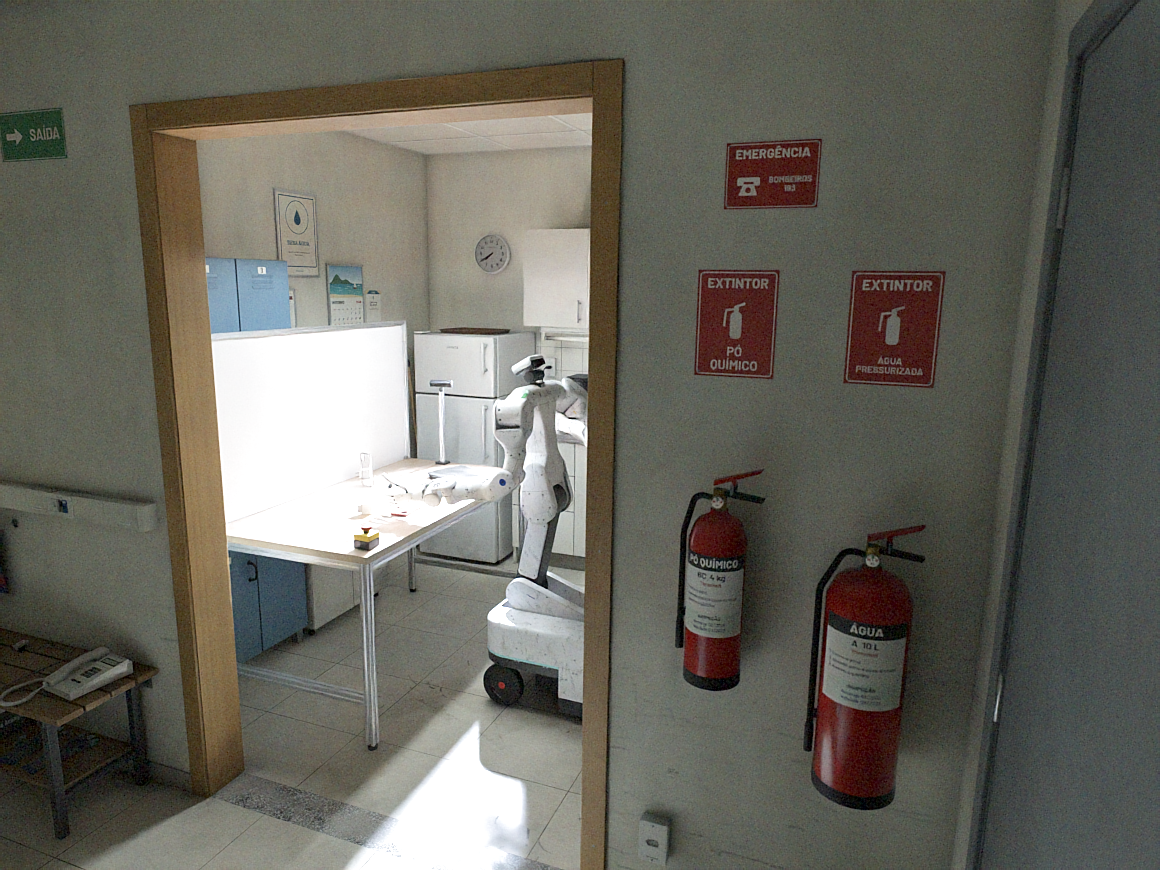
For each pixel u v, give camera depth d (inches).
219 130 87.97
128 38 88.04
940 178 61.12
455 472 155.42
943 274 62.13
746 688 74.55
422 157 203.47
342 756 115.03
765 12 63.60
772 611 72.27
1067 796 36.68
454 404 186.53
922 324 63.33
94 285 96.77
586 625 79.20
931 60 59.94
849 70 62.11
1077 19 48.95
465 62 73.83
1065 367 44.44
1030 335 55.19
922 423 64.72
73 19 90.49
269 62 81.78
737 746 75.96
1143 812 27.38
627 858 82.89
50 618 111.57
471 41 73.24
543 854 95.87
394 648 149.03
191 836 98.14
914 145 61.37
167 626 102.85
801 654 71.98
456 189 203.58
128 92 89.41
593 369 74.04
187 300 95.44
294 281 163.13
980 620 65.77
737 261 67.89
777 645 72.67
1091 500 37.02
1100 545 35.01
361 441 155.84
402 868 93.27
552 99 71.29
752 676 74.12
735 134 66.11
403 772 111.49
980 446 63.43
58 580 109.42
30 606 112.77
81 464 103.43
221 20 83.04
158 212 90.82
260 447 129.79
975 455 63.68
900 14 60.16
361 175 180.78
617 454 75.18
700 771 77.91
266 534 119.14
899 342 64.19
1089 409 38.74
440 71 74.92
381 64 77.07
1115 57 39.66
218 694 105.39
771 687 73.62
